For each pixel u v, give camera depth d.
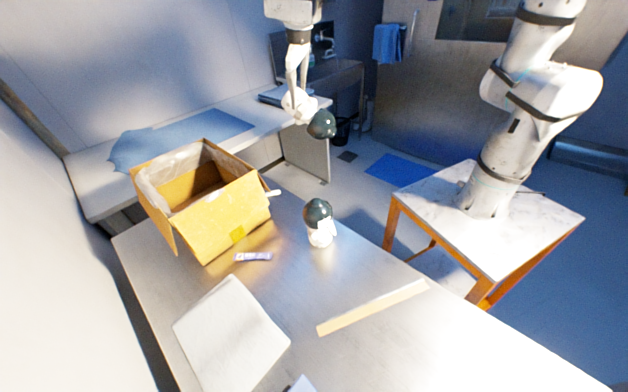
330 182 2.215
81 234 0.771
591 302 1.276
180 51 1.490
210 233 0.632
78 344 0.400
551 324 1.210
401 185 2.109
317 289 0.620
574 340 1.152
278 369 0.494
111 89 1.326
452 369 0.475
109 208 0.928
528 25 0.479
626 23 1.209
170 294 0.637
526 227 0.694
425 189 0.849
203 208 0.605
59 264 0.523
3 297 0.331
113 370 0.434
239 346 0.504
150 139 1.362
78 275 0.564
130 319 0.653
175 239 0.783
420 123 2.205
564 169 2.128
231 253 0.725
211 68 1.665
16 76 1.073
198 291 0.638
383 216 1.848
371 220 1.825
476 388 0.450
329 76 1.929
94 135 1.354
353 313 0.566
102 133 1.376
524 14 0.477
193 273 0.681
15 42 1.034
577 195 1.877
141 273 0.693
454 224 0.721
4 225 0.445
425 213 0.762
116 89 1.342
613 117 2.174
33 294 0.387
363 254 0.691
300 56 0.530
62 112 1.224
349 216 1.872
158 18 1.349
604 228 1.626
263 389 0.471
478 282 0.634
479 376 0.463
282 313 0.580
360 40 2.715
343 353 0.508
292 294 0.614
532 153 0.572
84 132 1.317
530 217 0.721
